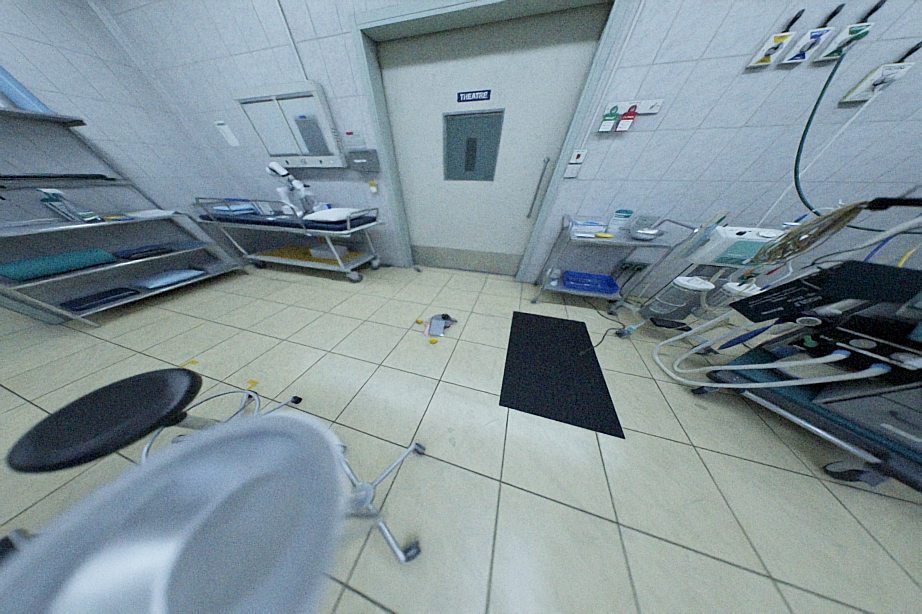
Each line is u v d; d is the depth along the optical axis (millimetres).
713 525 692
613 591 581
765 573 609
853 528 687
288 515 304
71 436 506
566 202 1562
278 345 1414
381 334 1516
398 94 1458
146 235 1878
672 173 1281
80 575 229
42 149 1393
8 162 1314
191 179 2036
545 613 551
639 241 1294
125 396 597
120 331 1533
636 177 1342
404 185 1945
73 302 1557
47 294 1539
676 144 1185
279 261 2267
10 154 1312
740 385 919
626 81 1067
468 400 1073
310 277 2355
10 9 1215
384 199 1964
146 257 1717
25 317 1677
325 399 1075
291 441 347
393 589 582
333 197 2106
